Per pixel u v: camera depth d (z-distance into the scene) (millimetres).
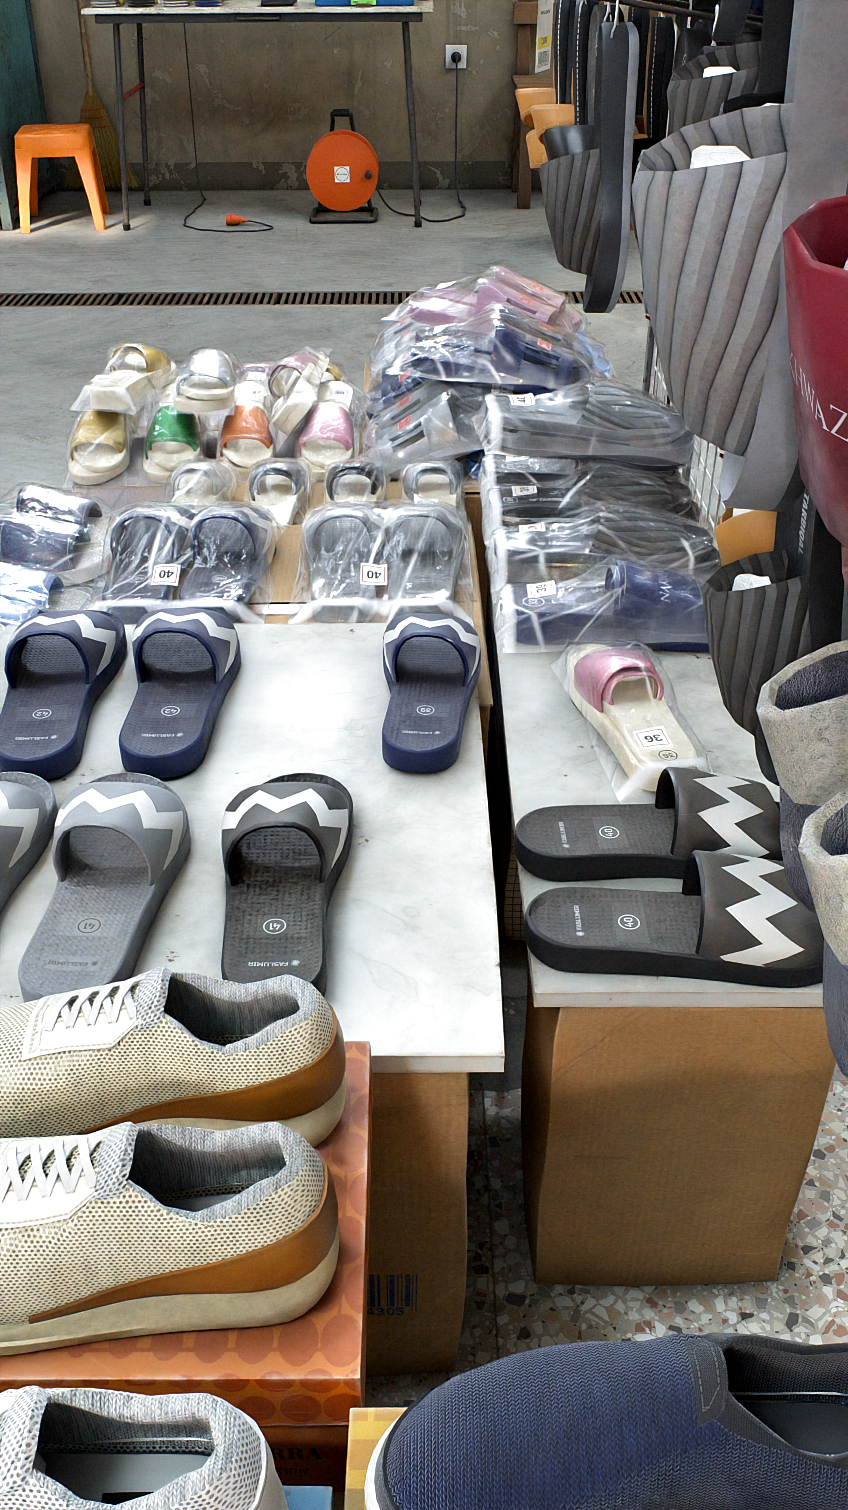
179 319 3847
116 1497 572
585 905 1035
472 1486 560
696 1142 1082
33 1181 643
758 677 909
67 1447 595
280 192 5422
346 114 4795
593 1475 556
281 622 1460
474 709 1273
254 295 4079
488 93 5260
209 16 4411
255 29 5130
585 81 1551
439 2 5079
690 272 562
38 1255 635
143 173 5150
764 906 973
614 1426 562
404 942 994
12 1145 670
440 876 1060
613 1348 599
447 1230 1008
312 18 4416
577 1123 1071
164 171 5423
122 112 4617
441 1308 1065
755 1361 615
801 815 810
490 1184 1292
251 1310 662
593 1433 562
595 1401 570
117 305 3980
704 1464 557
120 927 974
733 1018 1001
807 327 448
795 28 558
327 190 4896
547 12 1975
